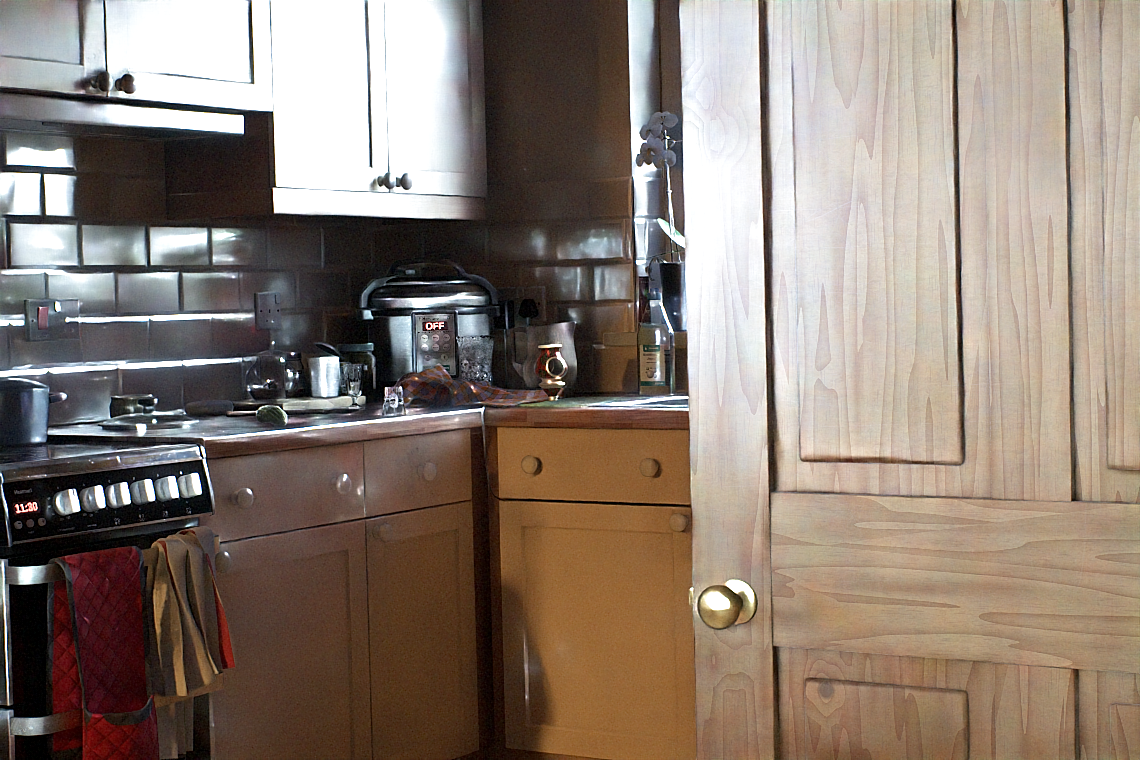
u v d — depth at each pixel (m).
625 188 5.053
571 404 4.576
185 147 4.549
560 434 4.506
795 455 2.410
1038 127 2.227
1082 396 2.228
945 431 2.304
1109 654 2.214
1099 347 2.215
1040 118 2.225
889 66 2.318
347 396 4.853
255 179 4.449
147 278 4.534
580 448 4.481
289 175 4.458
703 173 2.442
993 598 2.279
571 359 4.992
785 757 2.436
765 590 2.425
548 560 4.545
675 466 4.360
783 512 2.409
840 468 2.381
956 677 2.319
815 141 2.370
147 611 3.562
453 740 4.525
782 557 2.412
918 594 2.325
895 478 2.346
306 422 4.214
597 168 5.101
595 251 5.106
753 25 2.399
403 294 4.984
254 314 4.836
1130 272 2.187
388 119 4.757
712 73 2.429
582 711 4.517
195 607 3.673
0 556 3.452
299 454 4.081
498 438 4.592
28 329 4.230
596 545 4.478
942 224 2.294
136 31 4.072
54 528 3.476
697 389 2.460
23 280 4.229
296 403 4.642
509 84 5.224
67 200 4.333
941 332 2.301
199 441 3.823
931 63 2.292
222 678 3.772
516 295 5.219
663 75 5.162
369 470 4.271
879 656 2.366
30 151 4.245
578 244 5.131
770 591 2.422
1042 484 2.244
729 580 2.445
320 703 4.145
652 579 4.409
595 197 5.098
